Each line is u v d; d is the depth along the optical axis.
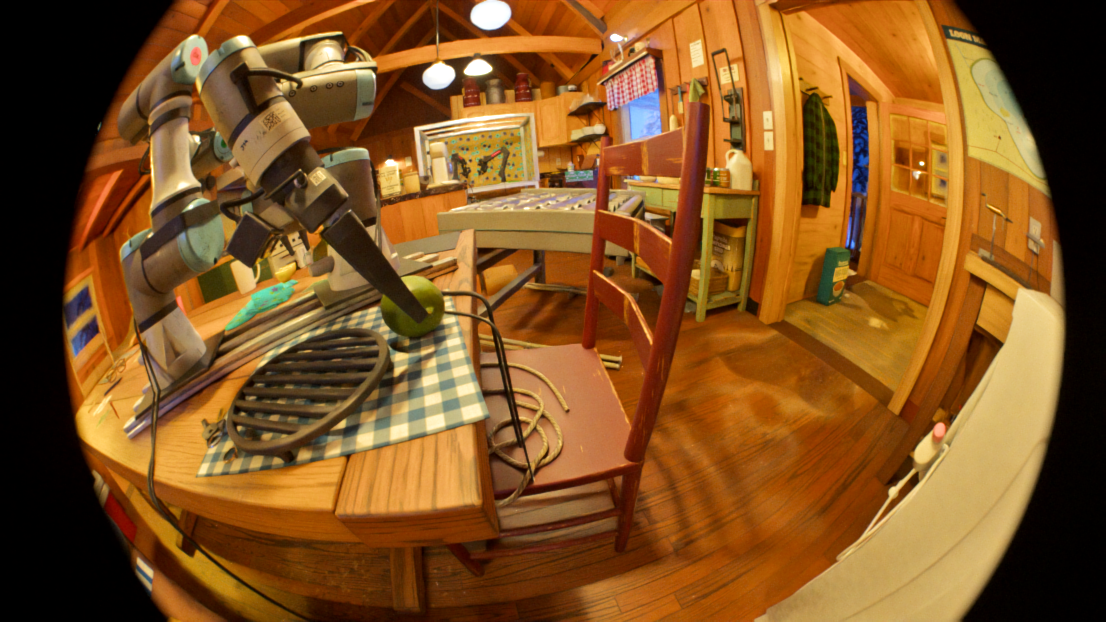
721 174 1.516
